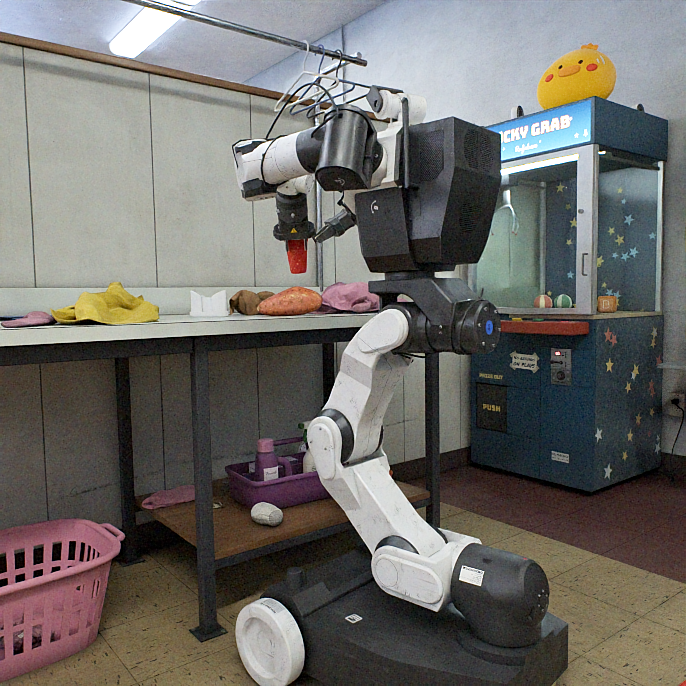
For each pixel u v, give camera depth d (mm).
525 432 3083
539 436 3021
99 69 2147
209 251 2429
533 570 1327
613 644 1656
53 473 2122
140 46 5189
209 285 2436
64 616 1602
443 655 1318
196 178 2382
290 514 2036
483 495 2899
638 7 3196
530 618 1297
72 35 5153
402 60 4541
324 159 1252
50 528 1907
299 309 1937
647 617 1790
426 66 4361
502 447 3199
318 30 5132
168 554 2285
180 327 1582
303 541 1922
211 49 5488
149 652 1653
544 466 3009
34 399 2074
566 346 2877
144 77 2242
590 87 2914
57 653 1614
